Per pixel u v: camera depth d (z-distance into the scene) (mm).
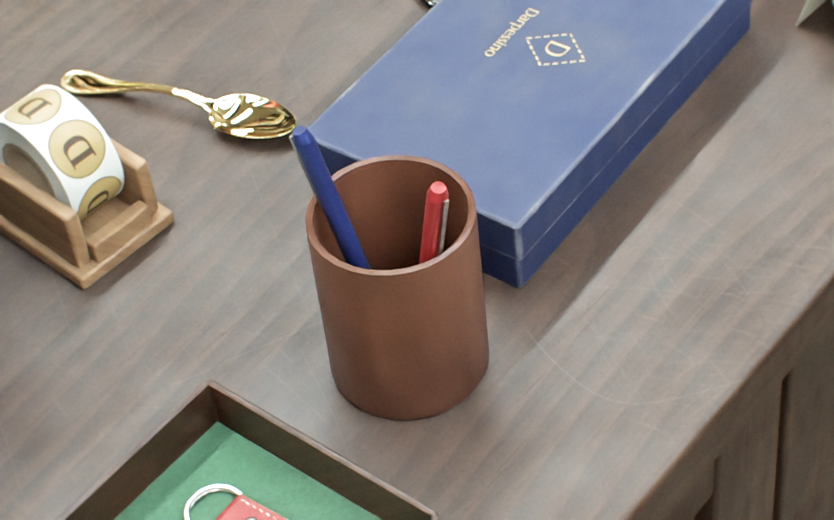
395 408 869
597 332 903
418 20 1070
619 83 952
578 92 950
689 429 860
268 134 1009
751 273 920
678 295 915
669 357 889
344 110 956
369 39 1062
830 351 1021
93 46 1078
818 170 964
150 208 966
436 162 850
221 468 860
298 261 951
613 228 948
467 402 881
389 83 967
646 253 935
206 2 1096
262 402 891
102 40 1081
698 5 988
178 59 1064
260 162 1002
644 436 859
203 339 921
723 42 1017
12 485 871
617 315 909
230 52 1065
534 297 922
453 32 990
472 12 999
